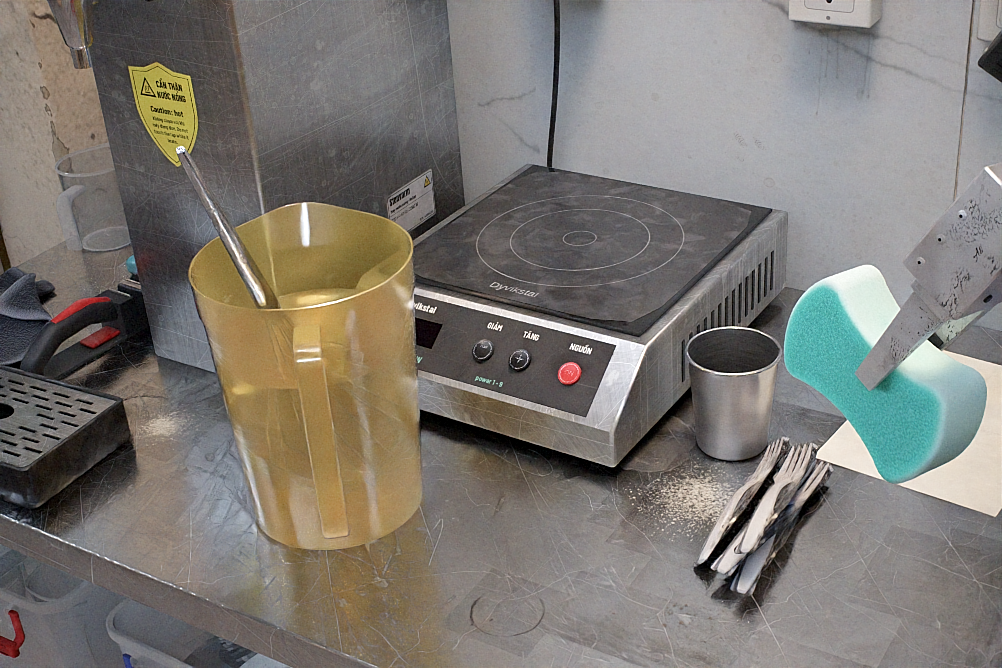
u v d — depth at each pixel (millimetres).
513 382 1298
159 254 1436
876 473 1243
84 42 1207
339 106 1384
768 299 1493
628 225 1474
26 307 1604
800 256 1552
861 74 1417
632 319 1297
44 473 1281
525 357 1301
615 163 1628
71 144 1999
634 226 1470
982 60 813
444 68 1525
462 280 1390
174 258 1426
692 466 1272
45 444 1301
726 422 1250
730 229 1448
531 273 1393
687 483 1250
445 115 1546
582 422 1252
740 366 1302
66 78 1966
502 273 1397
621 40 1549
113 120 1378
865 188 1473
